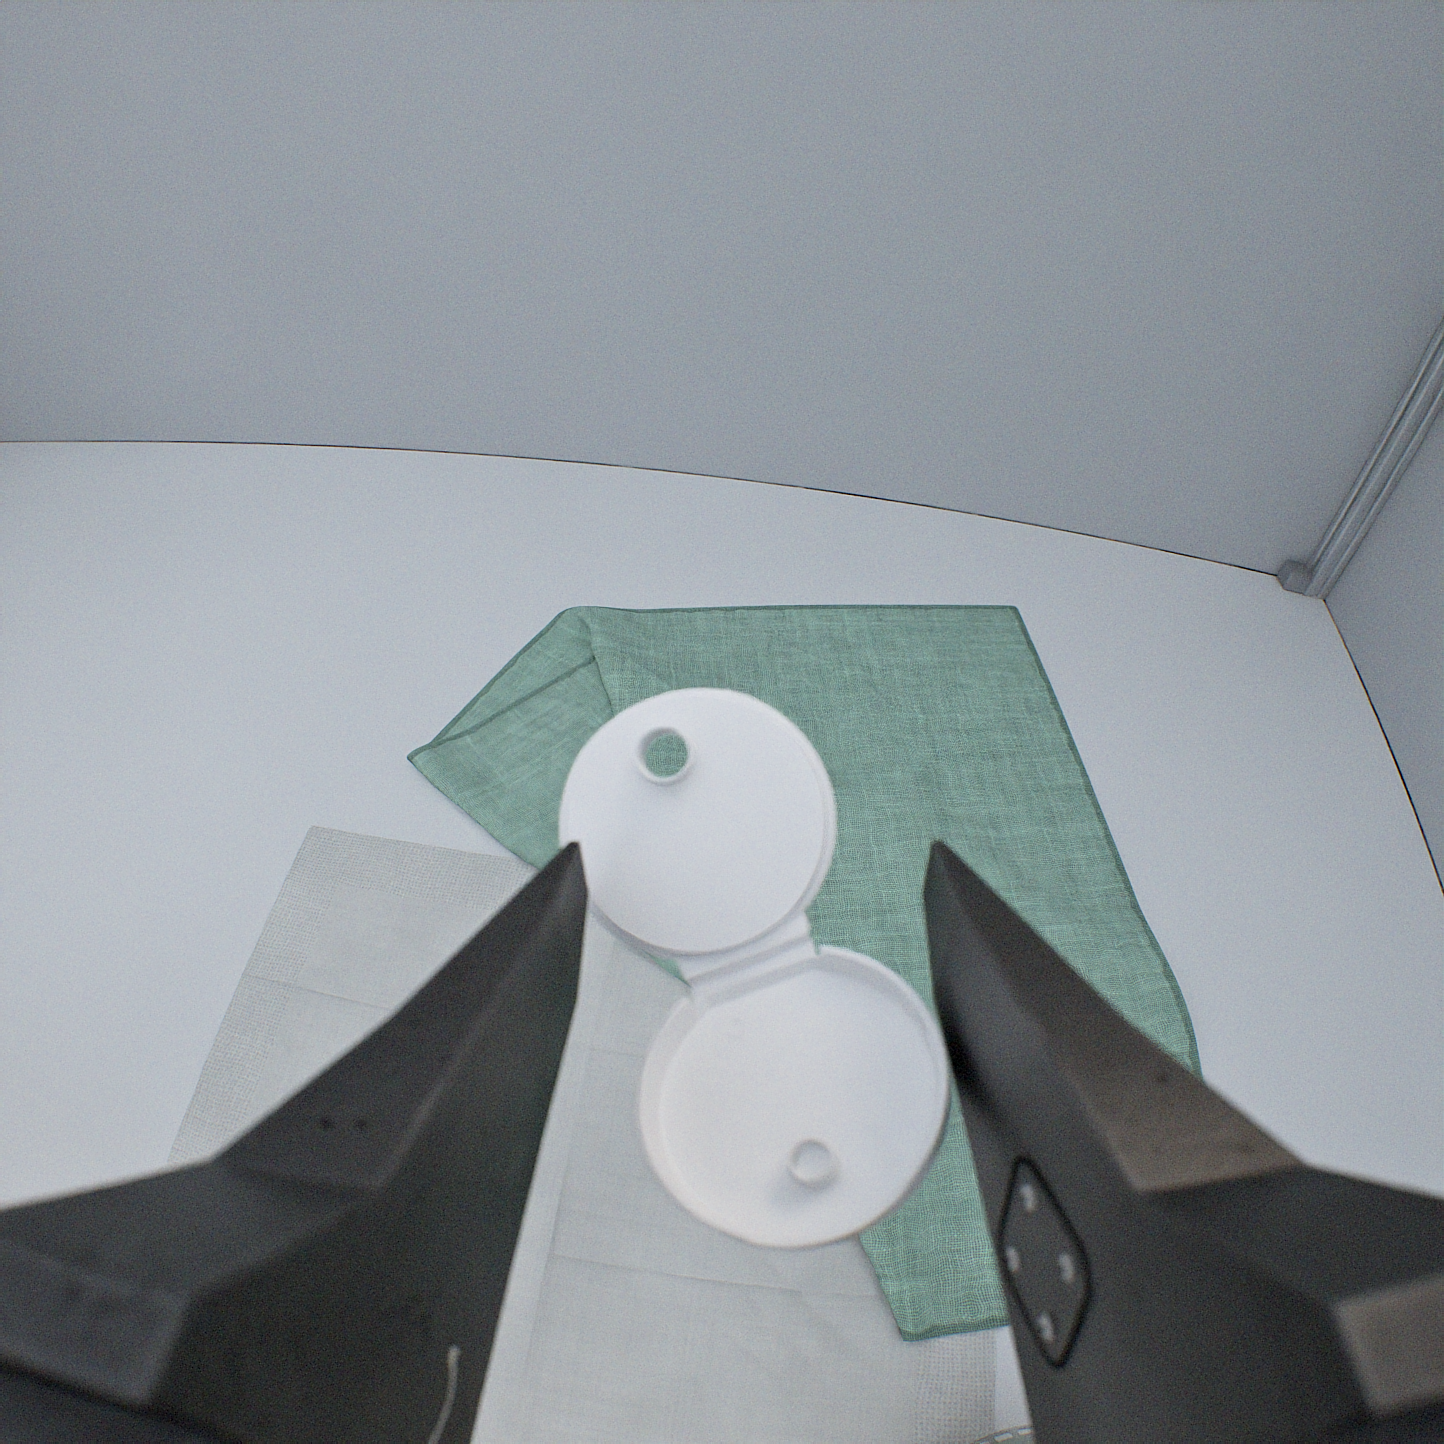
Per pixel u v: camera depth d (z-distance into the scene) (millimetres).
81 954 325
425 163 438
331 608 492
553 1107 298
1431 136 301
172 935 337
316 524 554
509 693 443
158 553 535
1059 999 74
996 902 90
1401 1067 299
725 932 110
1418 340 386
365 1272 51
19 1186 250
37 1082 281
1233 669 475
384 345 550
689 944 110
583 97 396
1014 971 78
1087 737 433
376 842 377
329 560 525
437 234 476
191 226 484
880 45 350
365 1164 56
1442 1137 275
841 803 391
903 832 379
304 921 346
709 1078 103
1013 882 363
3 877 348
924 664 466
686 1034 108
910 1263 254
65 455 650
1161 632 495
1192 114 337
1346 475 470
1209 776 416
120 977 320
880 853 374
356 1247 50
